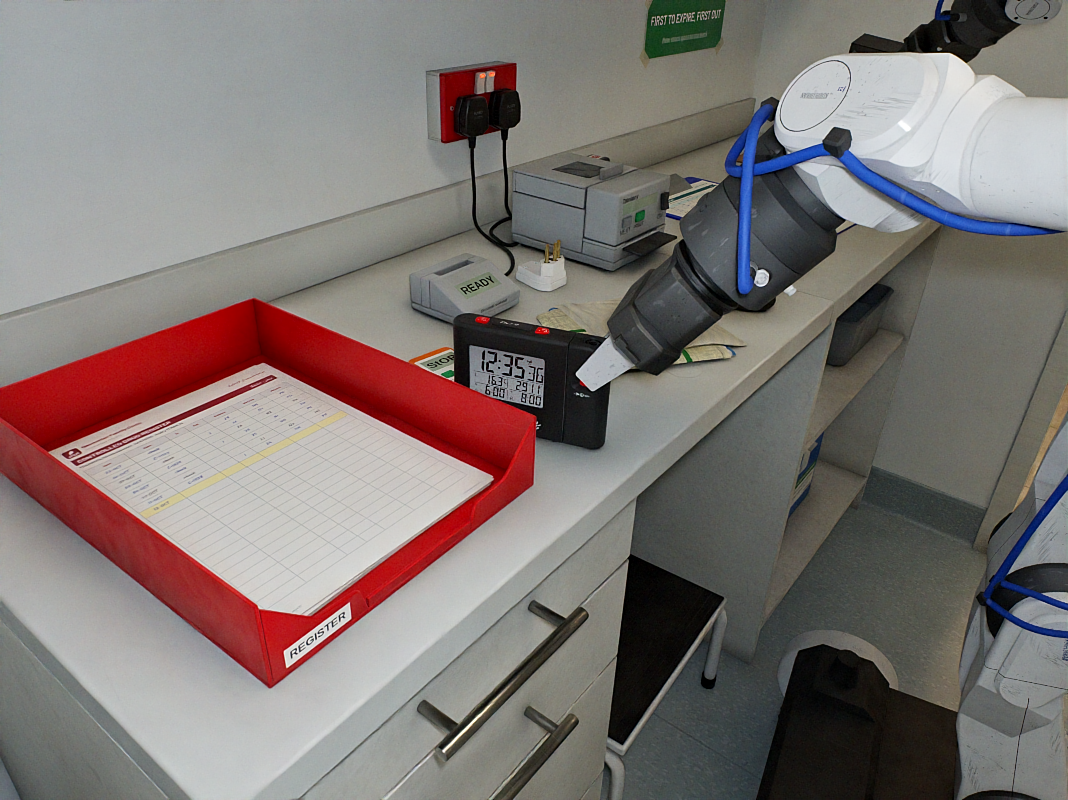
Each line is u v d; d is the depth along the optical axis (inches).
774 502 55.10
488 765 27.55
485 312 35.19
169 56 30.13
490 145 46.18
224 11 31.22
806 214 20.46
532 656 23.87
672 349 22.75
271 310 30.21
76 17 27.24
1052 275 63.00
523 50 45.71
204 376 30.06
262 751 16.87
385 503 23.70
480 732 26.17
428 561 21.78
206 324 29.39
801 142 19.33
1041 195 15.79
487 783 27.99
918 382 72.74
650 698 48.42
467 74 40.95
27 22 26.17
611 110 54.85
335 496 23.92
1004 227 17.79
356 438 26.64
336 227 38.31
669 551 63.02
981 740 38.26
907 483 76.94
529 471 24.71
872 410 74.90
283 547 21.90
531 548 22.65
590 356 25.02
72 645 19.14
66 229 29.27
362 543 22.15
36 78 26.90
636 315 22.43
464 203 45.01
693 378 31.63
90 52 27.95
